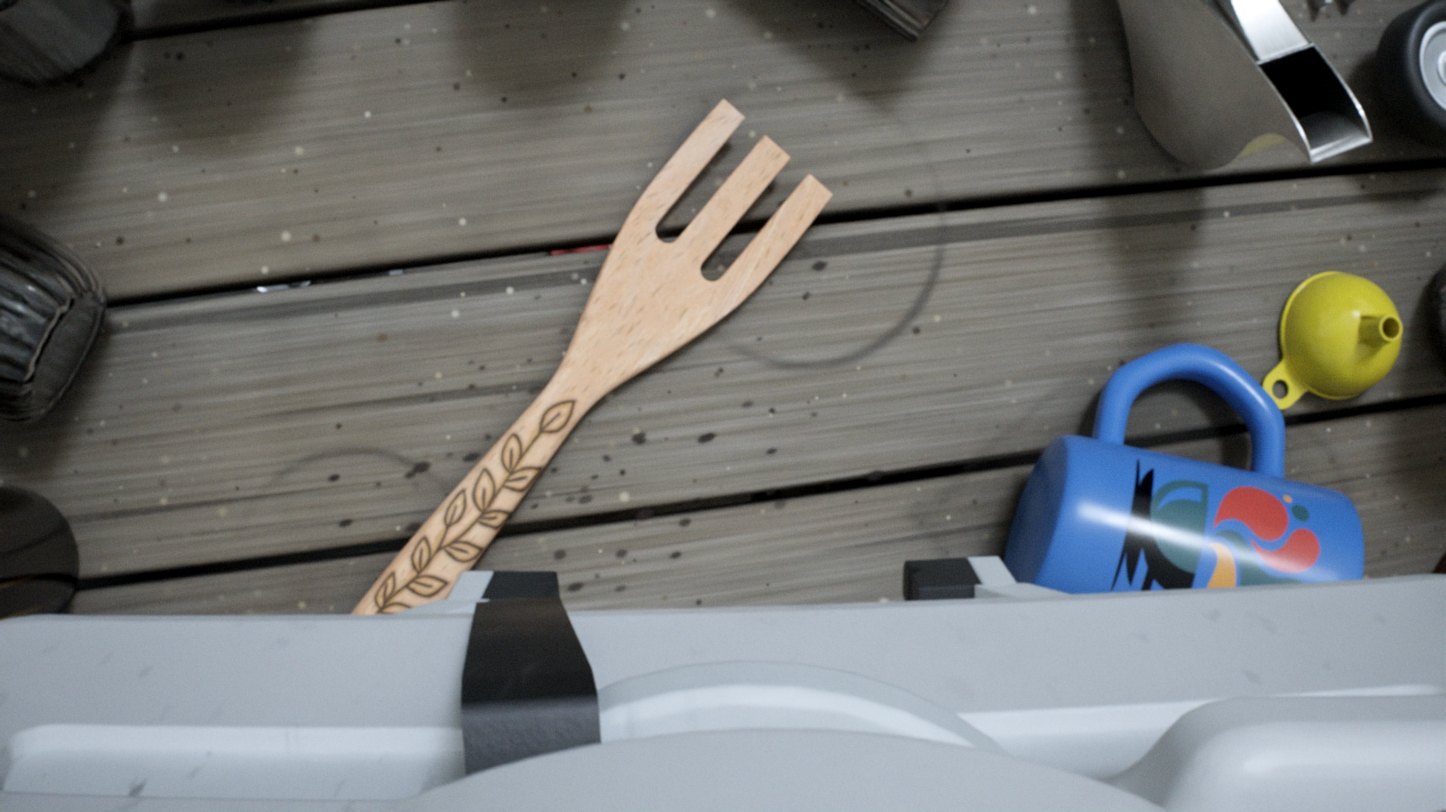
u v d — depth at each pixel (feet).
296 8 1.715
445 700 0.472
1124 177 1.845
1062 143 1.834
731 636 0.527
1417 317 1.903
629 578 1.748
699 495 1.763
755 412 1.774
